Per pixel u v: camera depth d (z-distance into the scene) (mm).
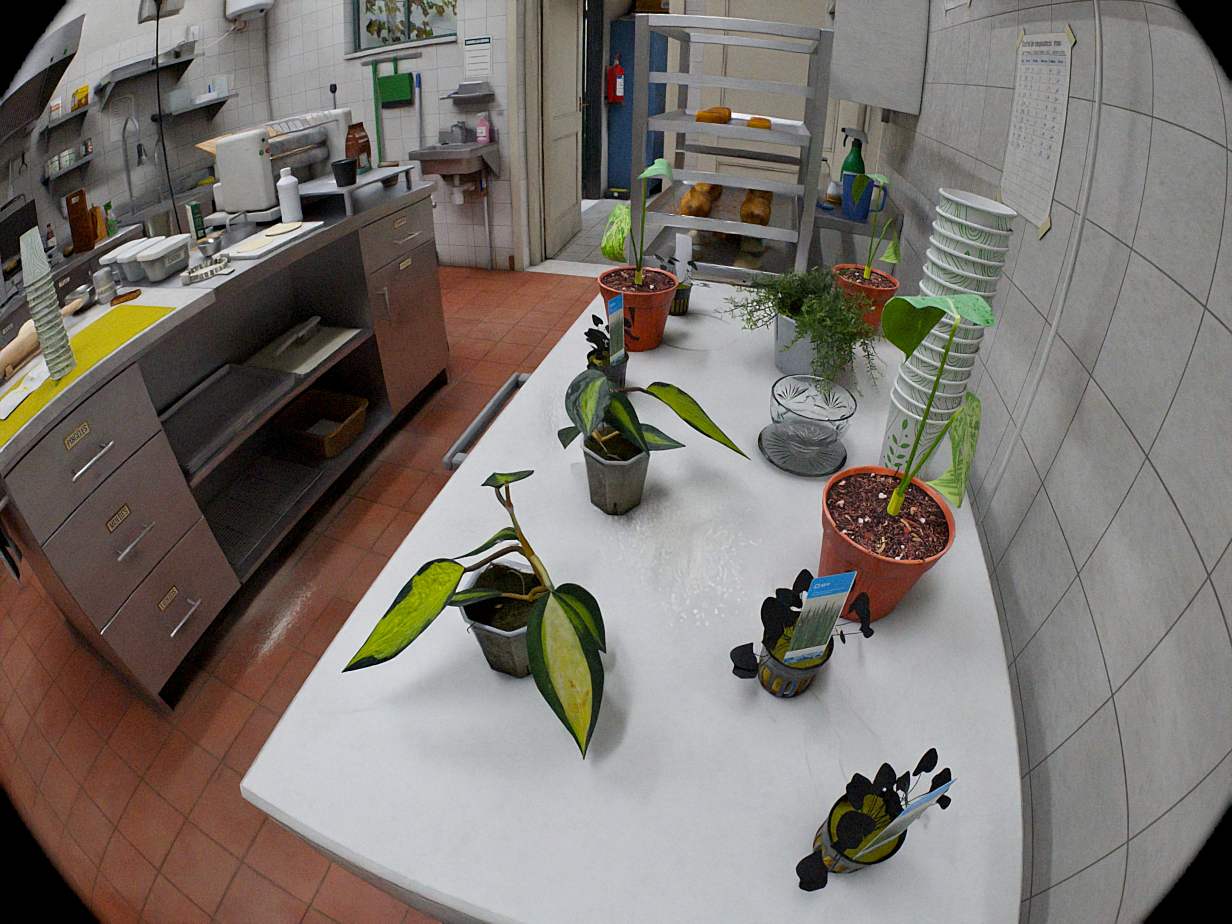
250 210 1567
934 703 402
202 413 1385
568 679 353
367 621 464
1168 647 278
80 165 1902
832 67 1274
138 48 1919
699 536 564
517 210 3391
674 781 363
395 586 499
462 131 3089
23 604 1220
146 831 801
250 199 1537
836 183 1726
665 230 1427
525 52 2894
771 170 2743
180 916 643
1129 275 402
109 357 860
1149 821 205
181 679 1197
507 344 2774
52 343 751
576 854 317
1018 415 665
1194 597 260
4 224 1383
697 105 2780
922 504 460
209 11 2325
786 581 517
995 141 762
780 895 288
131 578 986
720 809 344
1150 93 294
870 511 454
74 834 650
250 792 319
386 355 1943
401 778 351
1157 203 334
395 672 425
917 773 272
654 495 612
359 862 297
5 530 757
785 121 1346
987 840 295
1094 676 375
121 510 952
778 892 290
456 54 2878
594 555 541
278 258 1312
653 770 370
